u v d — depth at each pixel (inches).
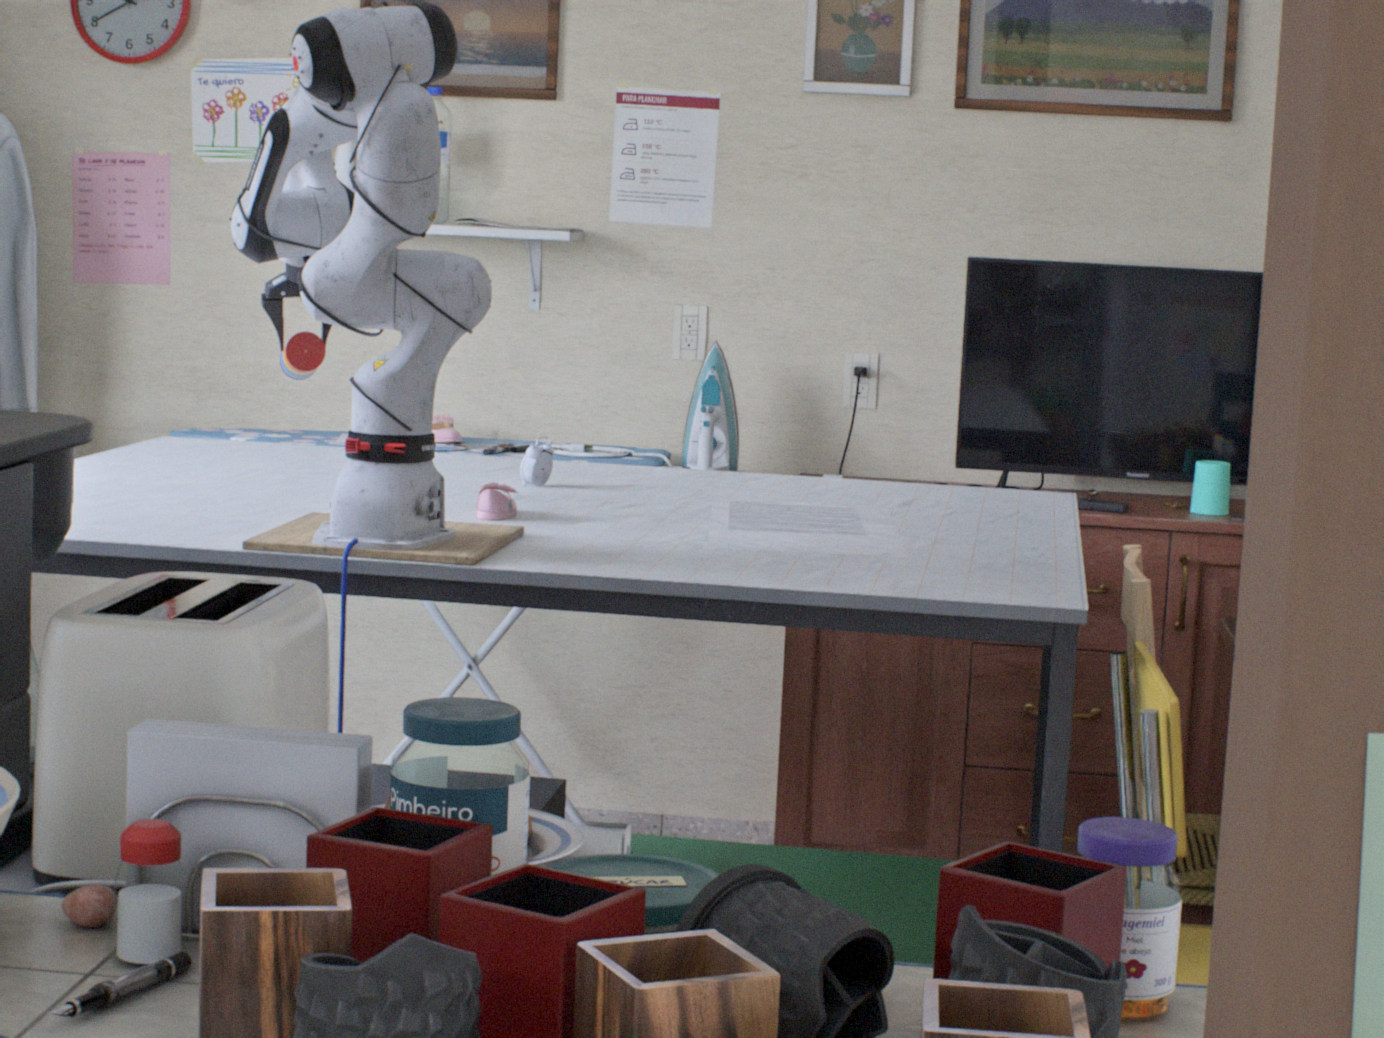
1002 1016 46.70
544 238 194.57
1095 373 192.48
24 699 69.17
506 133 201.39
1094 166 196.71
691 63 199.09
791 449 202.13
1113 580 184.88
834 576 128.11
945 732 187.67
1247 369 191.19
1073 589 127.57
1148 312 191.46
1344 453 24.84
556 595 125.31
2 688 67.39
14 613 67.95
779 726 205.11
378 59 123.81
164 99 204.06
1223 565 184.03
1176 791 112.29
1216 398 191.72
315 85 123.58
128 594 69.55
